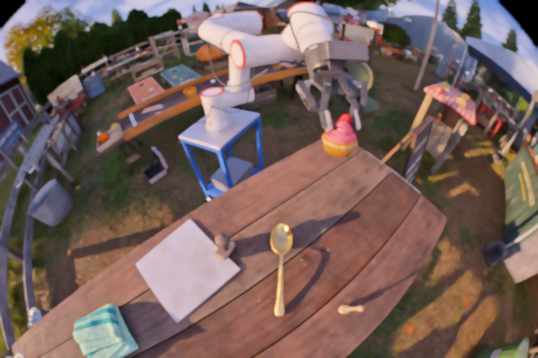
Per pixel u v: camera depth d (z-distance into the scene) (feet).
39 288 3.604
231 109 3.612
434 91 3.766
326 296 1.375
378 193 1.875
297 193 1.934
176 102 5.946
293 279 1.470
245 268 1.534
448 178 5.495
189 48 16.165
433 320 3.088
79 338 1.002
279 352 1.157
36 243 4.647
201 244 1.646
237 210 1.836
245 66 1.139
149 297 1.396
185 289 1.430
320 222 1.727
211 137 3.106
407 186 1.914
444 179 5.392
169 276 1.490
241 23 1.543
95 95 13.531
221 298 1.404
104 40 17.210
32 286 3.361
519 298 2.168
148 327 1.248
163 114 5.245
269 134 6.801
